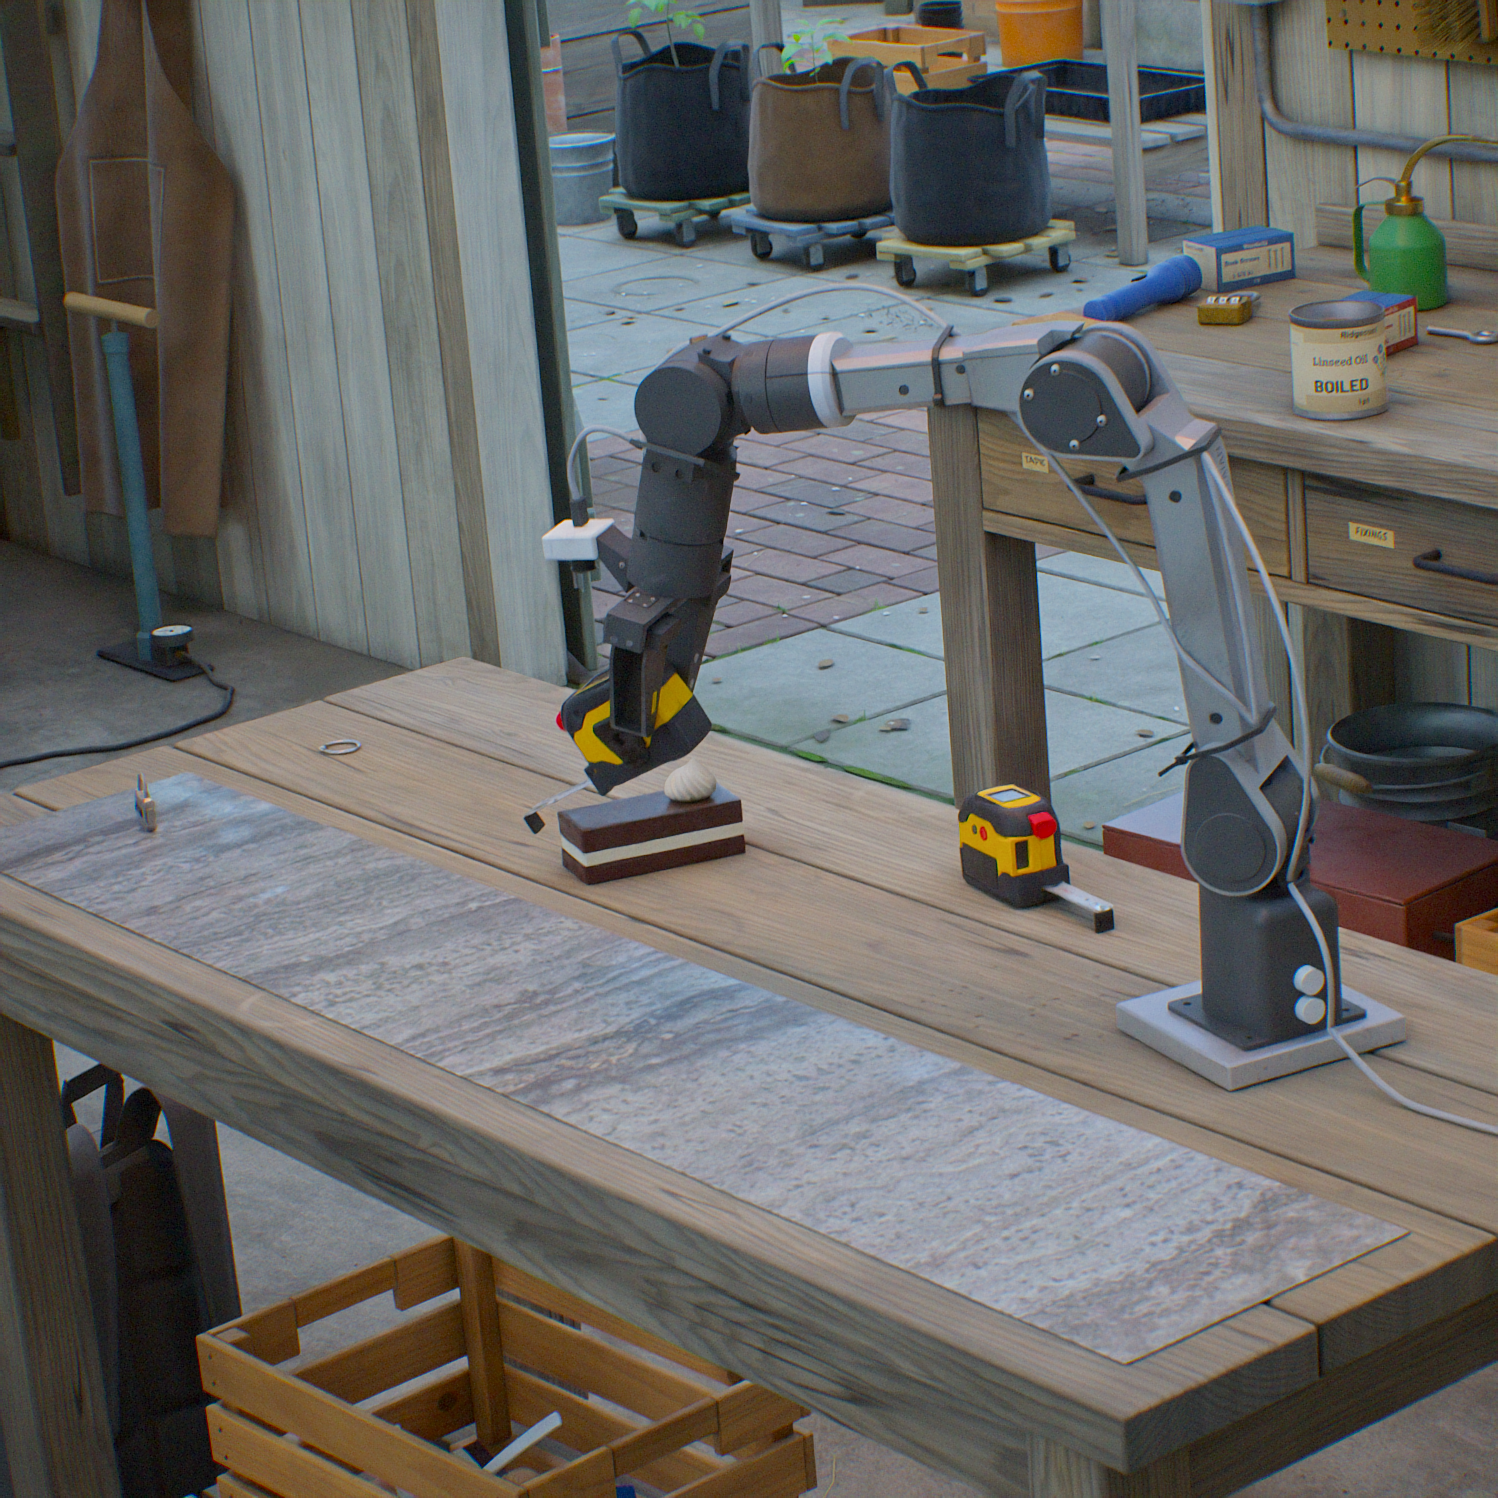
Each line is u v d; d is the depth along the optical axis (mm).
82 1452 3333
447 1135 2626
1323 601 3964
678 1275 2545
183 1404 3868
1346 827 4374
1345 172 4659
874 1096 2593
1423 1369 2417
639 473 7476
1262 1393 2233
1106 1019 2685
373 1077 2687
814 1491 3870
